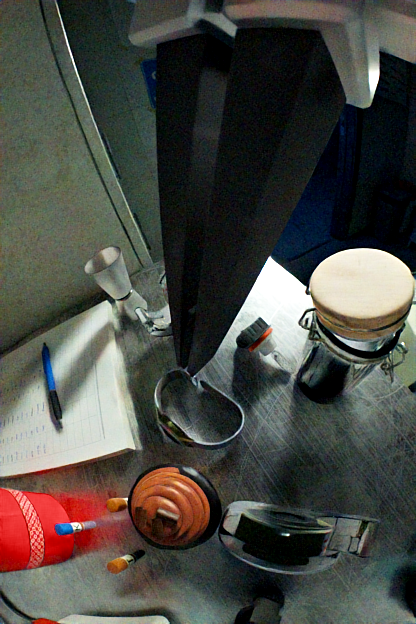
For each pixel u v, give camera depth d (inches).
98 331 9.69
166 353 8.86
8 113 4.27
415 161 48.68
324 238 68.79
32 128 5.47
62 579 2.63
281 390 6.96
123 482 5.64
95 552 3.77
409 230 62.45
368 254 3.83
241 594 2.68
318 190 97.51
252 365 7.81
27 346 10.11
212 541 4.10
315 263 61.31
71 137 6.80
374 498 3.79
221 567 3.45
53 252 9.92
